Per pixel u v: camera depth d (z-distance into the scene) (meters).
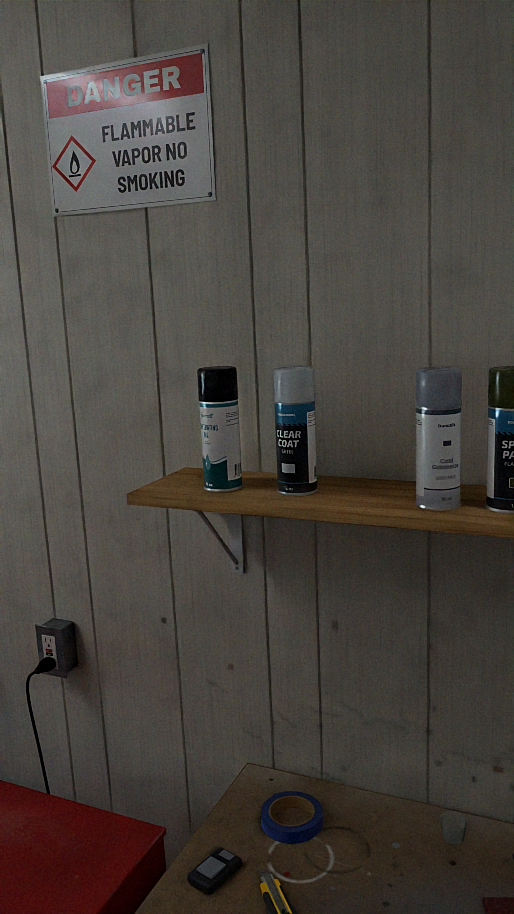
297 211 1.257
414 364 1.231
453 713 1.328
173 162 1.327
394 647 1.348
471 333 1.184
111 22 1.323
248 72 1.243
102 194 1.398
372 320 1.244
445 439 1.076
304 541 1.378
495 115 1.107
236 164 1.283
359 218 1.218
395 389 1.252
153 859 1.354
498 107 1.103
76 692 1.686
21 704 1.766
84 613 1.628
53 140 1.417
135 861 1.305
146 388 1.448
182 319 1.386
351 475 1.314
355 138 1.195
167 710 1.590
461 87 1.118
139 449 1.483
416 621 1.321
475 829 1.306
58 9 1.359
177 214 1.347
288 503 1.169
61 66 1.380
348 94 1.185
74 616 1.642
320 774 1.467
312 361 1.301
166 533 1.498
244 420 1.377
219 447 1.237
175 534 1.490
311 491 1.215
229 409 1.230
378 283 1.227
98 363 1.481
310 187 1.240
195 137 1.301
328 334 1.279
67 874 1.282
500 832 1.295
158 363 1.426
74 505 1.578
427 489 1.099
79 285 1.462
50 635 1.609
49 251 1.474
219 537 1.361
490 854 1.246
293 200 1.256
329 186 1.227
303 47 1.198
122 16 1.312
